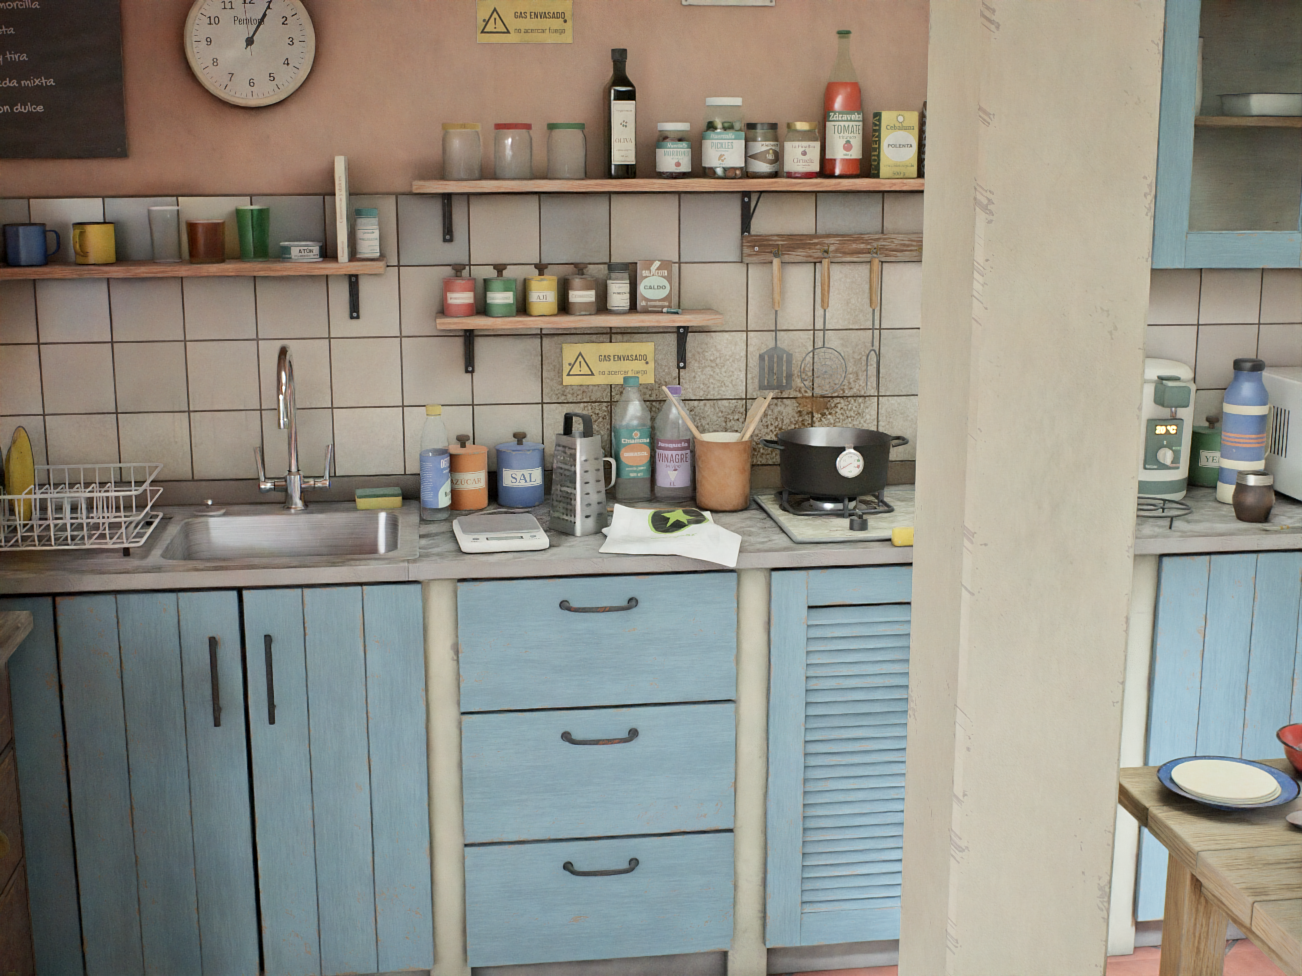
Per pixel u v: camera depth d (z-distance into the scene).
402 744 3.037
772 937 3.217
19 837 2.883
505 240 3.450
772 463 3.625
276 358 3.436
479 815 3.085
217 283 3.389
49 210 3.315
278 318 3.420
